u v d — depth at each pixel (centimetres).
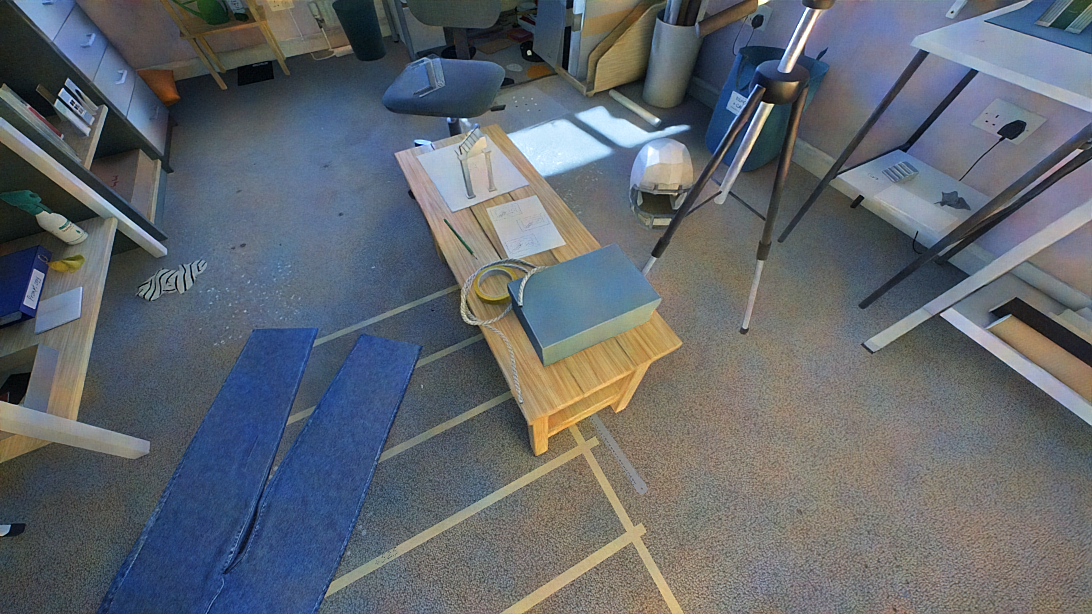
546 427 85.9
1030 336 98.1
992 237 130.8
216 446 108.7
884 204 116.1
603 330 69.0
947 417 109.5
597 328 67.1
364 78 241.2
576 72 217.8
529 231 92.6
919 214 112.6
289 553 93.4
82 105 150.4
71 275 120.1
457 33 152.6
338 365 123.7
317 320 134.2
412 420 112.6
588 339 70.3
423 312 135.1
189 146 200.5
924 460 103.0
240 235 160.2
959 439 105.9
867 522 94.9
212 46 242.4
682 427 109.6
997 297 112.7
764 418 110.5
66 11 156.2
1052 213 116.7
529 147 192.8
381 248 153.9
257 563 92.2
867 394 114.0
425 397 116.7
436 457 106.3
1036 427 107.3
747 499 98.5
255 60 256.1
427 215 96.9
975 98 121.6
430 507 99.1
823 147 168.1
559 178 177.6
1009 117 116.3
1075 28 90.0
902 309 131.2
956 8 116.8
